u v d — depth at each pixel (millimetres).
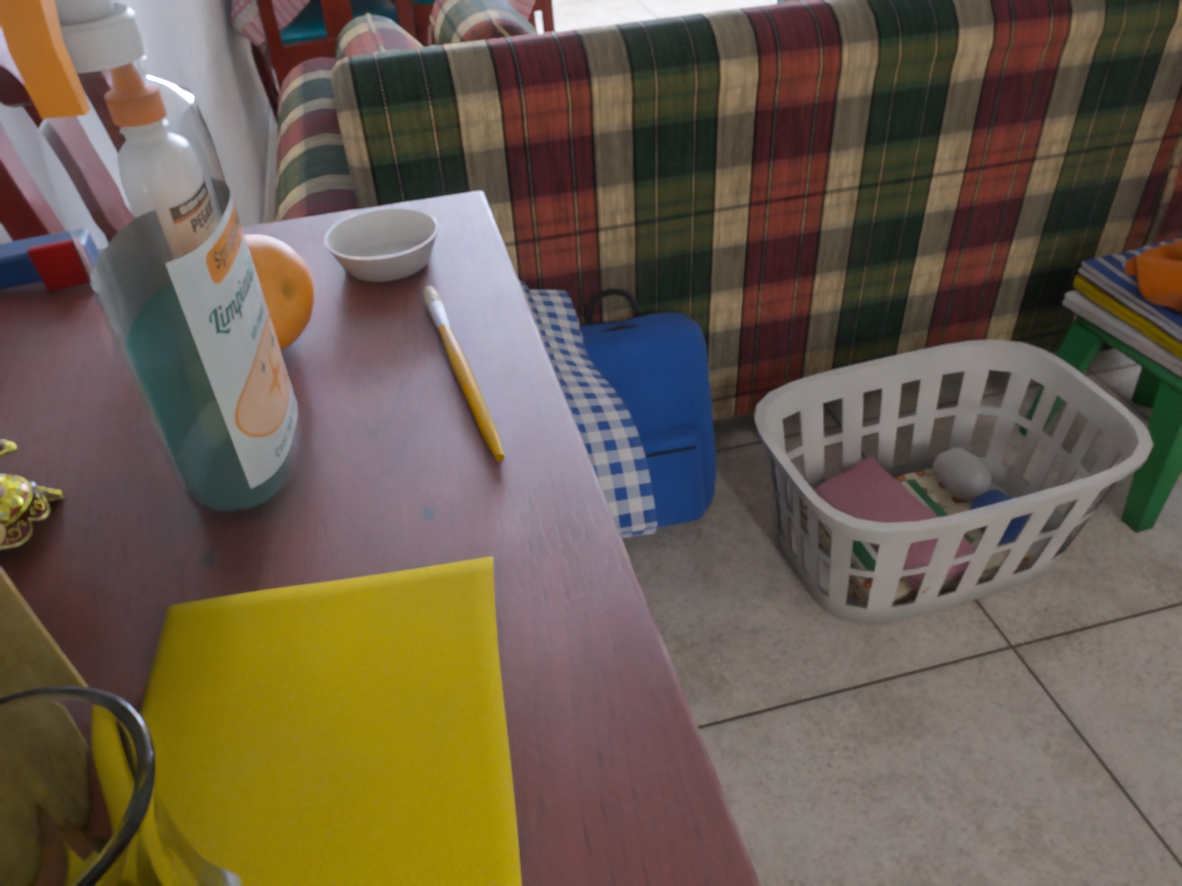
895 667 1370
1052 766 1234
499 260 613
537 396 490
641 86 1312
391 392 500
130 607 387
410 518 421
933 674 1357
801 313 1638
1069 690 1324
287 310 509
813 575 1435
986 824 1176
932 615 1442
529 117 1299
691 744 323
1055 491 1273
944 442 1767
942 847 1156
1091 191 1632
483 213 671
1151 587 1464
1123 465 1308
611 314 1537
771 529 1607
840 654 1393
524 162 1339
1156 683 1326
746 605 1477
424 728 330
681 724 330
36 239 613
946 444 1762
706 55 1318
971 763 1243
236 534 419
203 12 2182
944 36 1386
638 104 1328
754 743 1283
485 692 340
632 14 4259
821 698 1334
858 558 1455
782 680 1362
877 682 1351
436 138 1285
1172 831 1157
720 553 1569
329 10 2467
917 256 1623
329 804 309
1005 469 1639
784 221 1511
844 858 1151
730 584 1513
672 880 287
